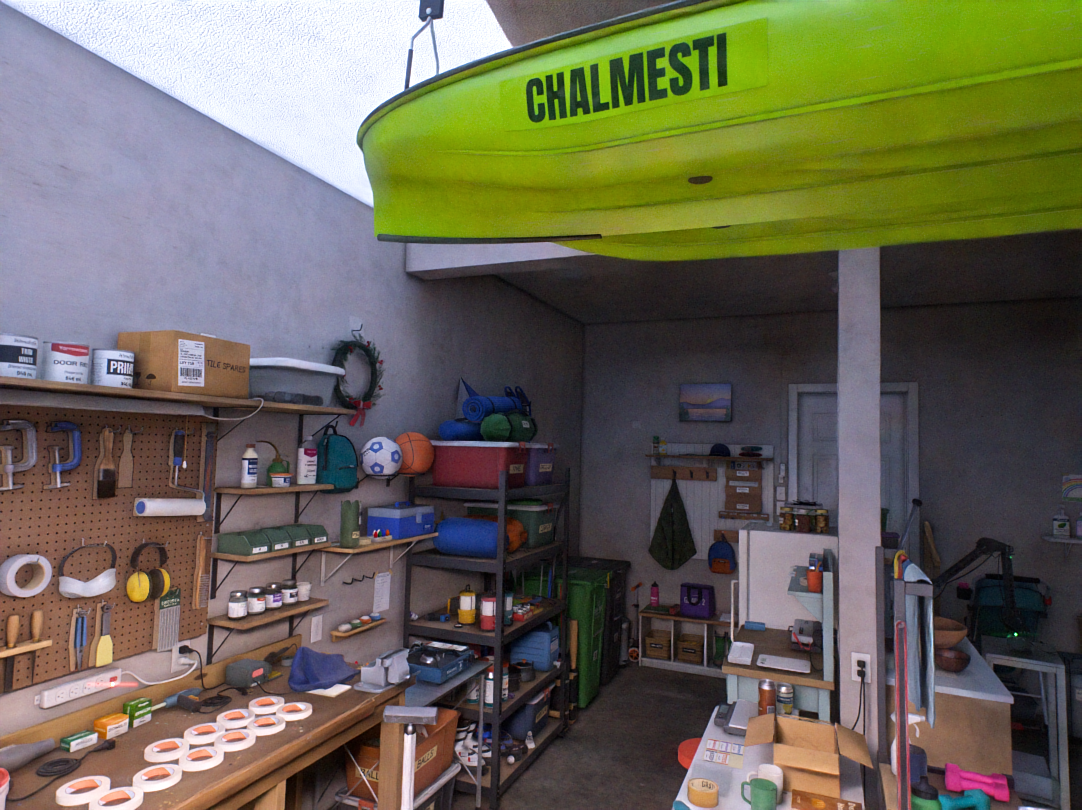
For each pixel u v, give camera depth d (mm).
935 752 2874
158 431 2369
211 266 2627
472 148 971
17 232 2009
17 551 1967
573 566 5443
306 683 2602
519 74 887
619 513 6413
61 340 2120
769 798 2080
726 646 5933
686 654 5733
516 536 3943
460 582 4416
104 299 2243
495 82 910
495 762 3508
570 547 6332
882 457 5661
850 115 747
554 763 4020
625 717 4734
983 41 671
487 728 3925
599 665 5143
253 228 2819
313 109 2535
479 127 943
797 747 2259
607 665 5363
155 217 2412
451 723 3370
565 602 4425
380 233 1296
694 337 6239
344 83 2348
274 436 2924
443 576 4219
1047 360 5189
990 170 883
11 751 1901
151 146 2400
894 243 1128
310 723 2270
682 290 5199
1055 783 3524
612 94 826
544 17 1962
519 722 4089
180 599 2425
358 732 2483
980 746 2815
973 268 4438
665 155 844
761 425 5961
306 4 1937
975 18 668
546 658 4221
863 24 702
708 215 1038
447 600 4264
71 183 2150
